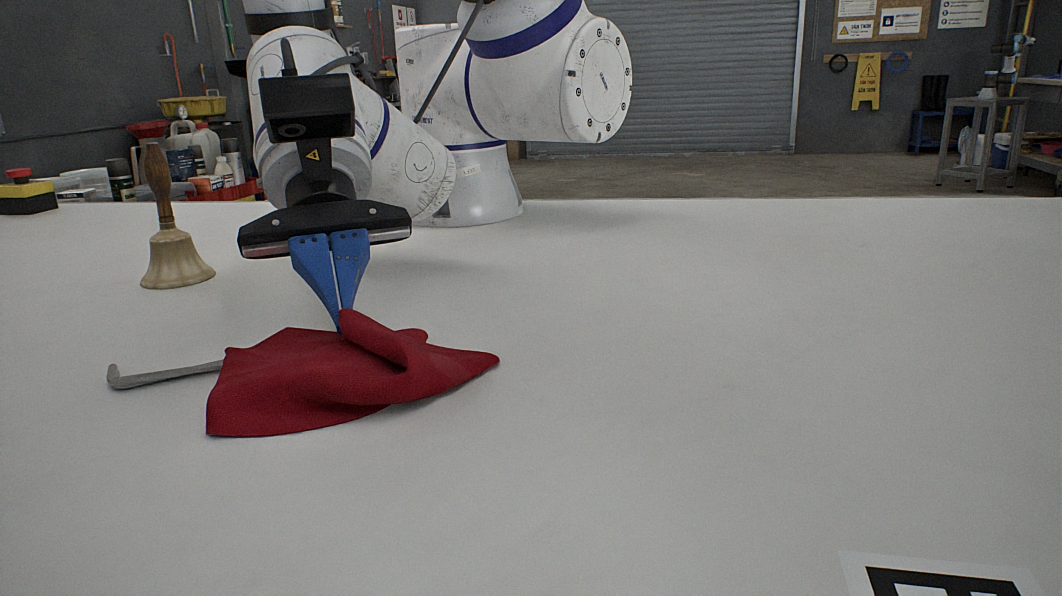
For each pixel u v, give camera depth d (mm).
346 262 578
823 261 807
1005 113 6871
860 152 8141
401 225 617
